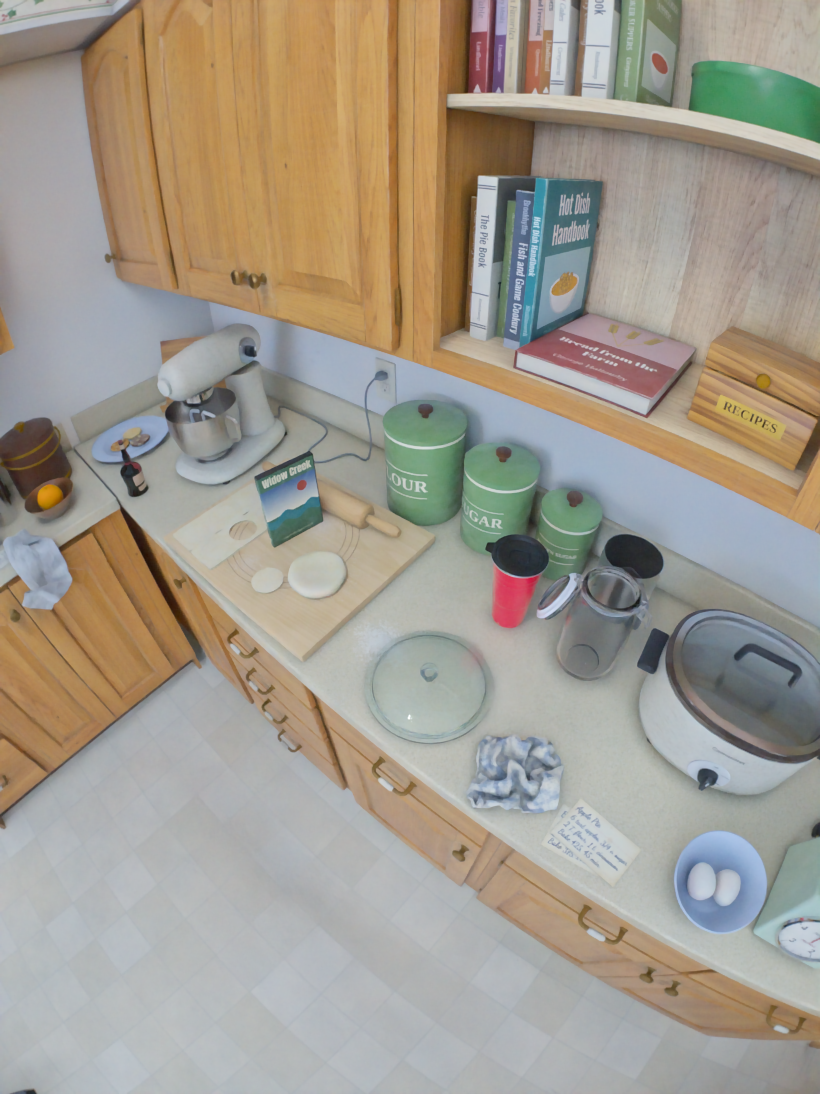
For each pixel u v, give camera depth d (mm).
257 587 979
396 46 456
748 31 388
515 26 436
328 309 779
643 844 642
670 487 907
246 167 705
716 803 678
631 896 585
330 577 987
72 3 539
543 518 980
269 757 1616
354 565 1040
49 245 1076
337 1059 914
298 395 1522
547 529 976
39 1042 738
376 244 643
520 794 700
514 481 968
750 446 545
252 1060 881
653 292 725
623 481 972
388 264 651
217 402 1319
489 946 1180
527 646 920
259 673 1195
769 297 607
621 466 957
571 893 688
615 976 891
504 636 937
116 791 1457
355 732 900
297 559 1017
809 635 822
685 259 661
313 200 666
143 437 1423
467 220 672
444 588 1024
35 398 1259
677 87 507
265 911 1230
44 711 1270
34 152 888
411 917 1246
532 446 1078
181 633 1685
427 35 430
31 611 1135
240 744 1644
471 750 768
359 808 1500
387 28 431
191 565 1043
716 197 576
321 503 1131
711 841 598
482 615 974
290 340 1429
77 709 1386
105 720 1498
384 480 1290
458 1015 1027
